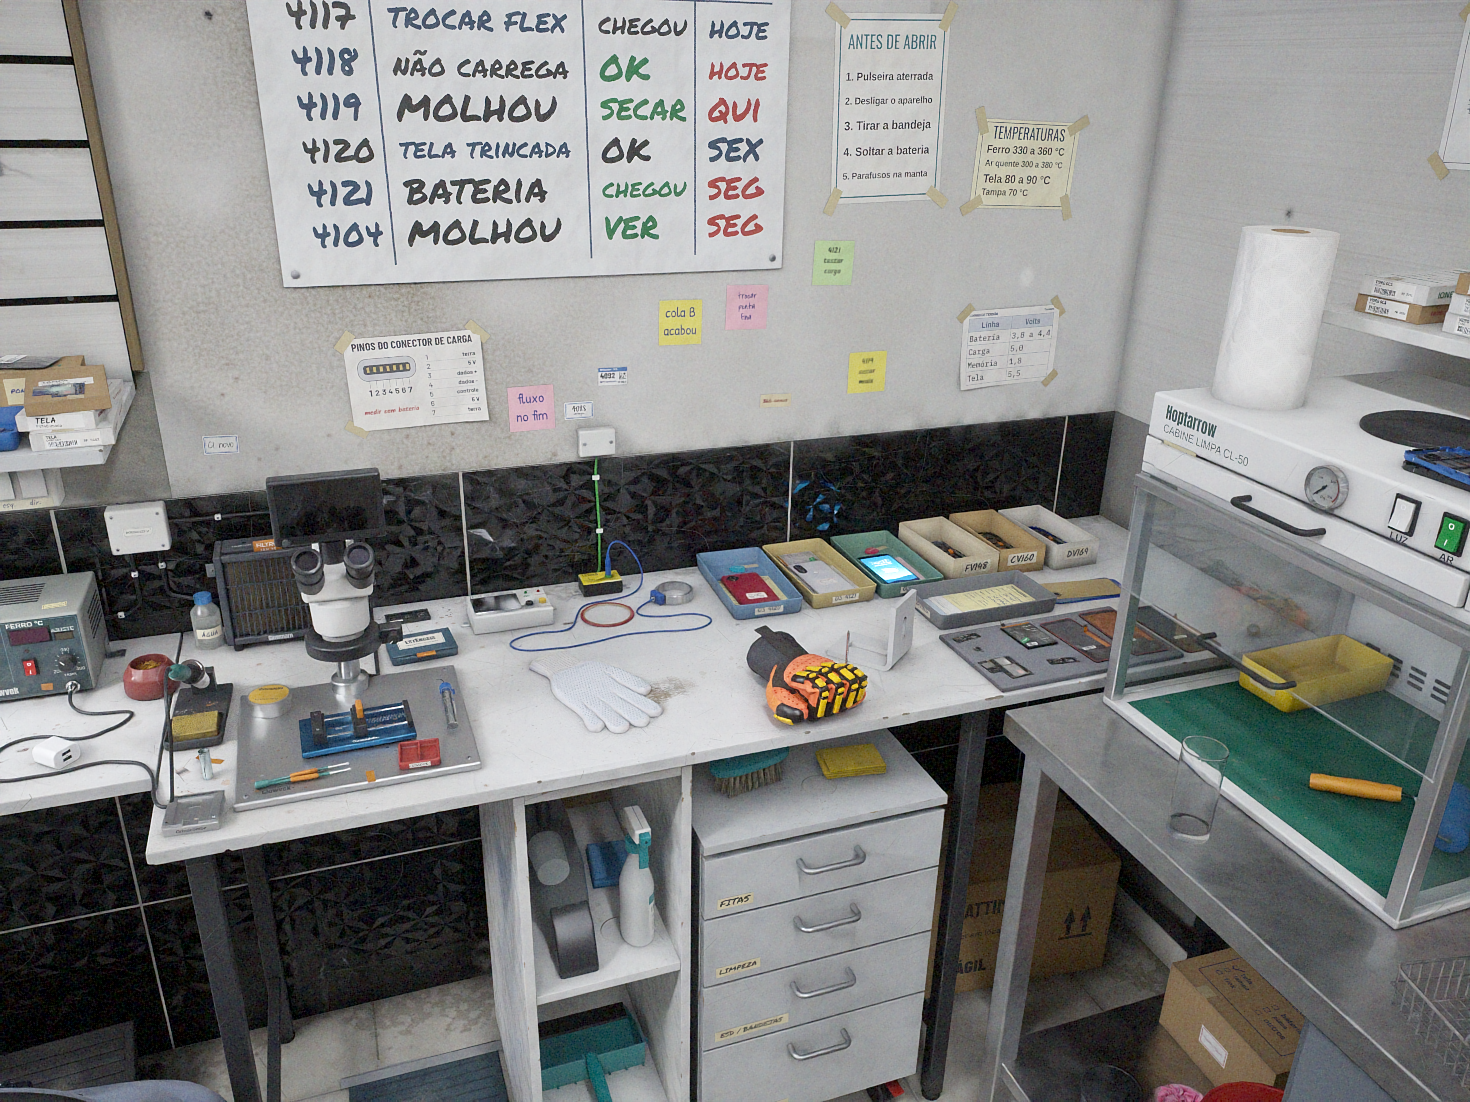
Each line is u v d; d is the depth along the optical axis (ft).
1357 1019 3.648
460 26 5.369
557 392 6.218
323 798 4.643
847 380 6.814
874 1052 6.318
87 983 6.531
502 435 6.201
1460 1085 3.415
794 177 6.232
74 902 6.322
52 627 5.197
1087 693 8.242
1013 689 5.568
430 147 5.519
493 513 6.329
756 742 5.108
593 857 6.263
